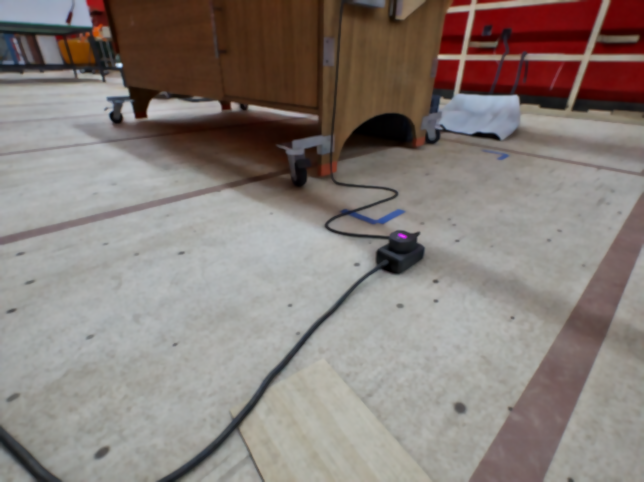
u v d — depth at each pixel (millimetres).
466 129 1888
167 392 391
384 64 1123
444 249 699
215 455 329
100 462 322
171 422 359
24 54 10097
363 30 997
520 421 365
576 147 1576
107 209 857
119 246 690
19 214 822
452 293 566
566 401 387
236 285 577
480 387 403
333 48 933
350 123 1100
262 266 631
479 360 439
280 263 642
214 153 1379
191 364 427
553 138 1759
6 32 5390
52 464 320
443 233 764
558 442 345
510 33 2783
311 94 996
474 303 543
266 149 1453
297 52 979
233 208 874
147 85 1764
